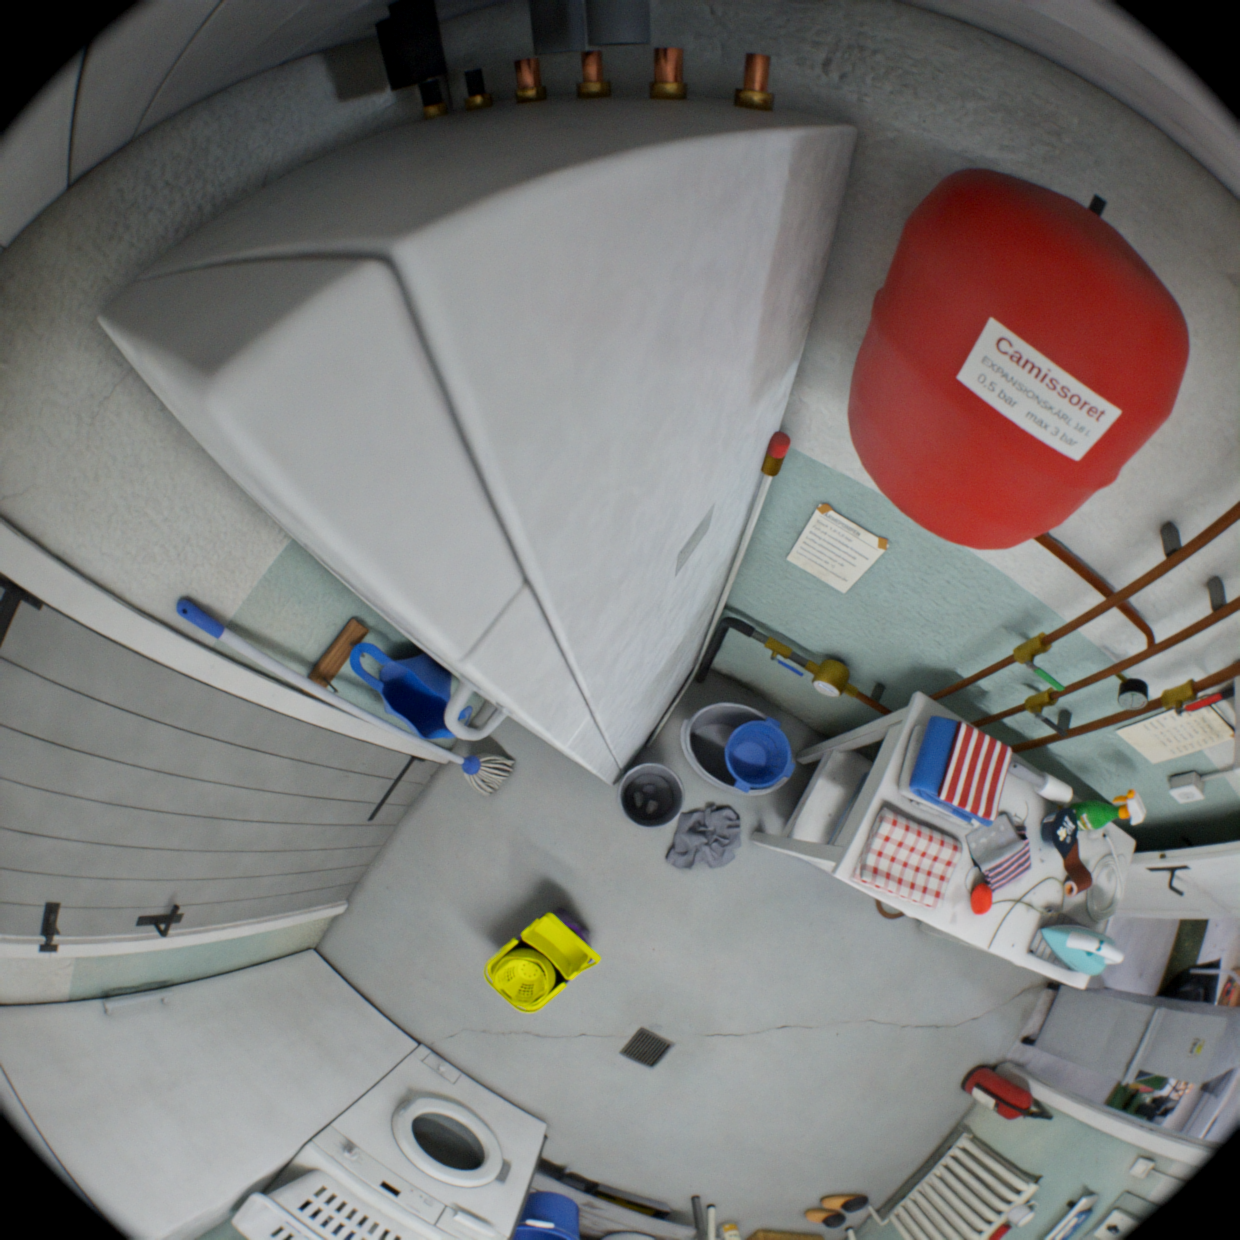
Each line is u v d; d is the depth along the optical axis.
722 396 0.354
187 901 0.682
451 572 0.179
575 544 0.269
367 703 1.121
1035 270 0.148
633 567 0.396
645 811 1.624
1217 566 0.285
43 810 0.307
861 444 0.381
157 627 0.480
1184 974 0.787
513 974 1.195
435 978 1.367
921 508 0.351
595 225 0.127
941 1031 1.154
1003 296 0.174
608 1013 1.321
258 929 0.966
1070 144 0.121
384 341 0.095
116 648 0.426
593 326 0.165
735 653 1.585
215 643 0.617
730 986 1.349
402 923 1.453
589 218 0.122
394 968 1.373
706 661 1.571
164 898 0.607
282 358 0.074
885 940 1.369
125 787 0.486
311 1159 0.437
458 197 0.095
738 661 1.621
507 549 0.209
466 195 0.096
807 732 1.722
